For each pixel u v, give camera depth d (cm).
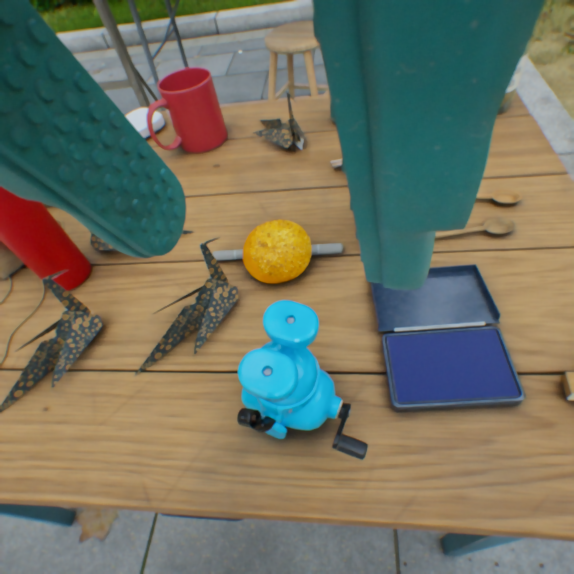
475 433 30.1
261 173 55.5
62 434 34.8
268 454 31.3
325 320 38.6
